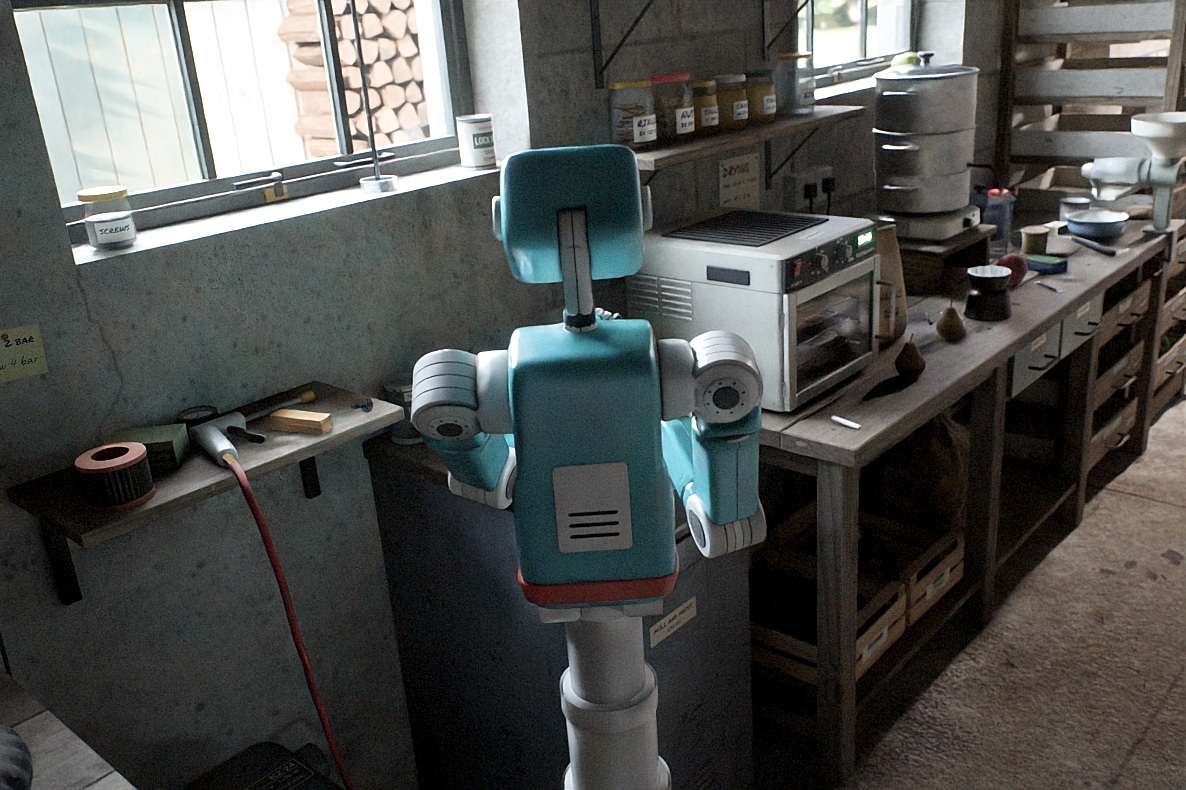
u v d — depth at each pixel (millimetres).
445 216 1969
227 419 1590
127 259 1545
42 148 1434
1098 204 3596
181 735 1750
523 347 1132
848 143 3010
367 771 2071
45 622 1550
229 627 1781
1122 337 3495
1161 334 3642
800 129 2407
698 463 1252
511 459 1353
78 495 1434
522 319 2167
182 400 1647
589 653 1227
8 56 1384
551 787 1850
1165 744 2290
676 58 2382
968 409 3616
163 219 1728
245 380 1721
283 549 1834
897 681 2558
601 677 1235
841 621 2104
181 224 1734
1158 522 3182
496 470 1319
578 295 1130
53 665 1570
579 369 1101
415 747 2138
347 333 1853
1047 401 3233
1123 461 3582
